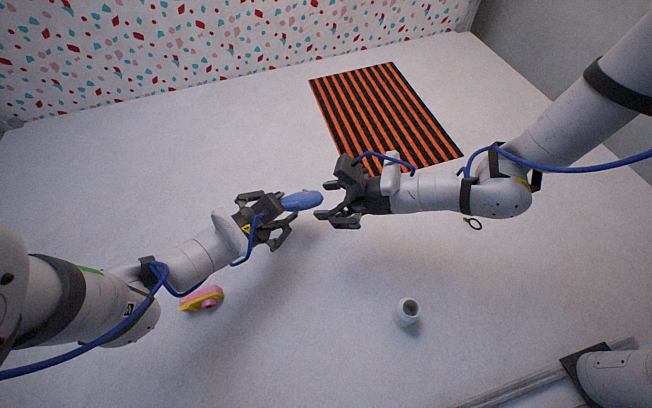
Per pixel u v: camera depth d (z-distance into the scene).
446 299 0.597
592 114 0.277
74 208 0.773
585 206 0.705
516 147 0.356
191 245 0.420
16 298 0.119
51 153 0.897
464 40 1.152
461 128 0.875
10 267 0.110
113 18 0.823
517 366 0.526
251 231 0.417
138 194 0.790
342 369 0.536
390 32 1.119
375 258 0.655
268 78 1.068
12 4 0.737
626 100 0.254
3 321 0.115
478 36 1.426
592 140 0.293
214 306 0.600
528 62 1.202
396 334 0.565
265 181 0.795
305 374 0.534
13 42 0.800
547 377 0.500
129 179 0.822
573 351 0.535
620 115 0.267
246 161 0.840
